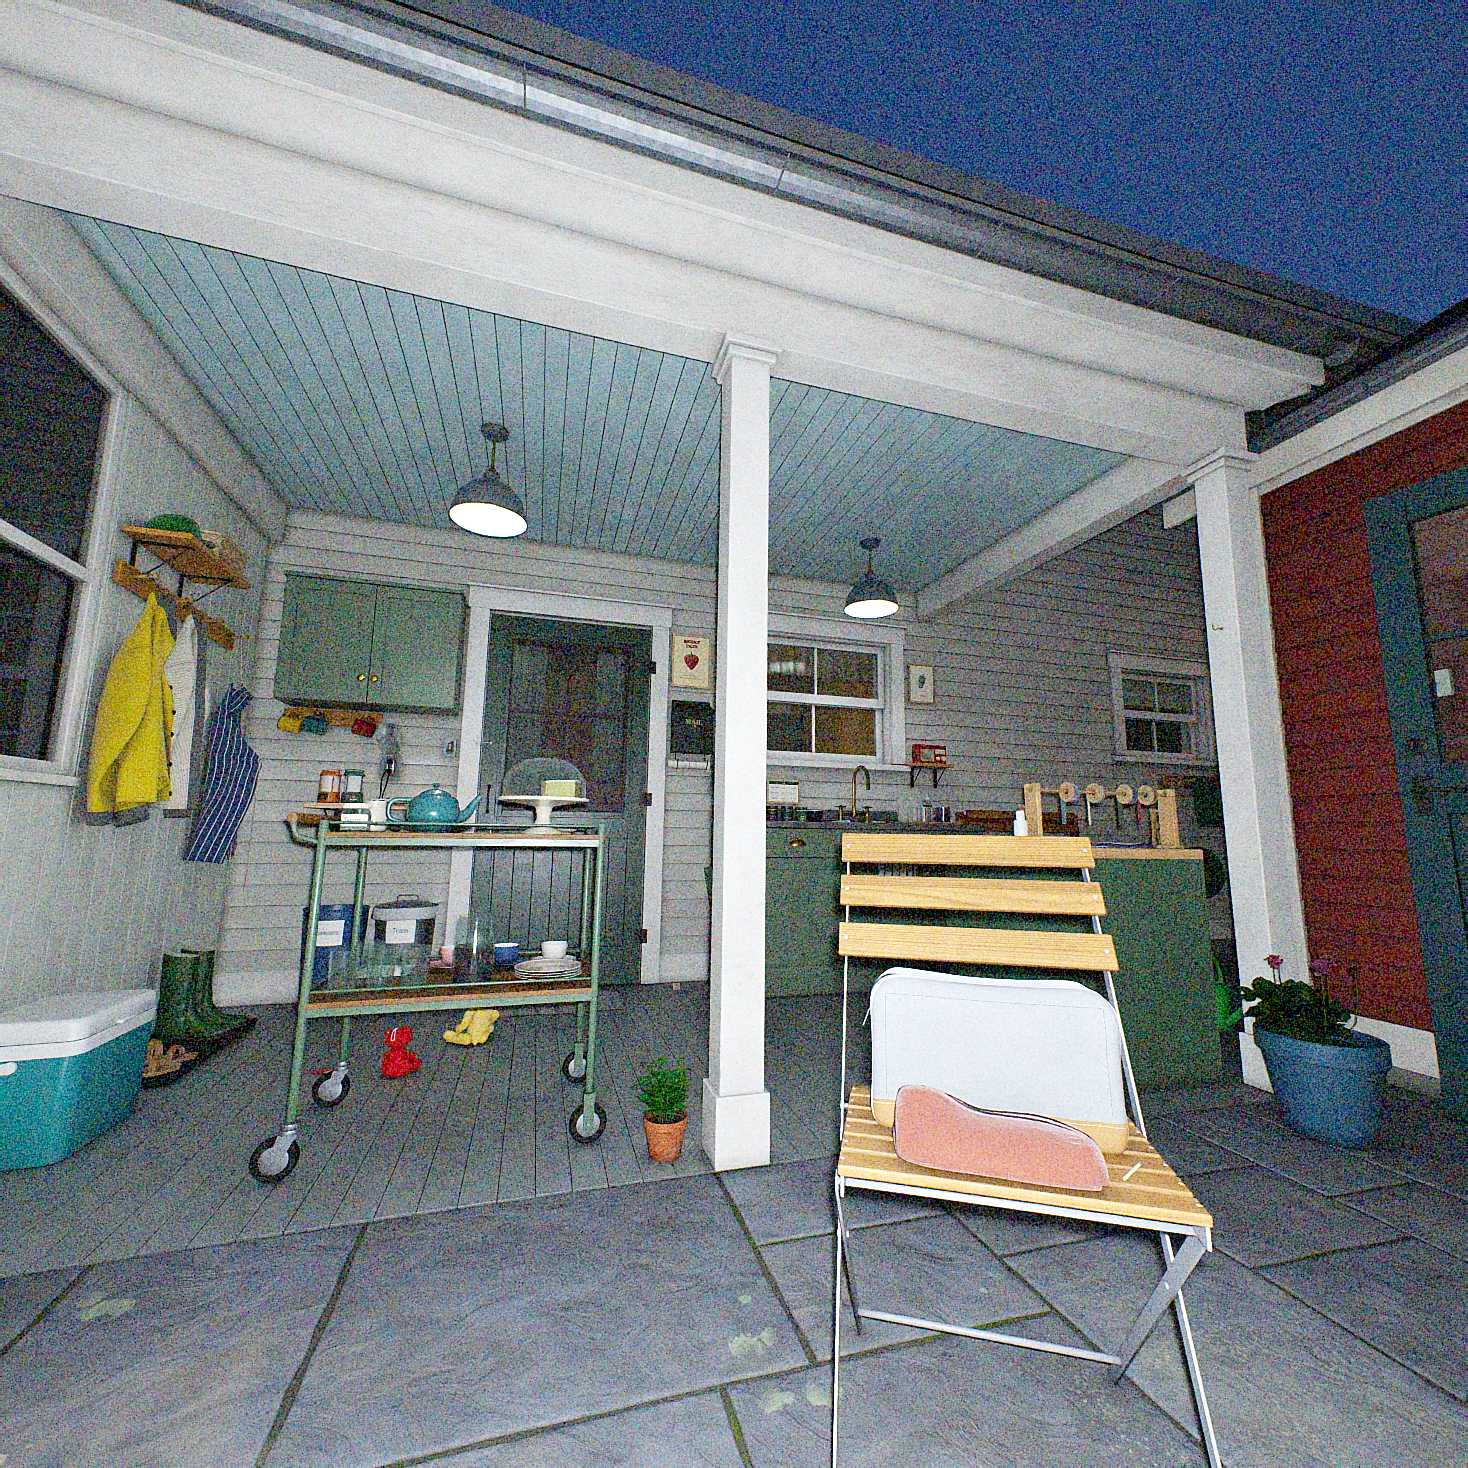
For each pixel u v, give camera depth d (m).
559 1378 1.029
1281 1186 1.644
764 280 2.035
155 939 2.630
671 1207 1.492
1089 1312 1.191
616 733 4.038
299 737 3.367
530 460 3.020
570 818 3.664
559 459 3.007
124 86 1.557
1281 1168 1.734
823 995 3.478
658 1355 1.075
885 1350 1.099
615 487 3.240
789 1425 0.954
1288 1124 1.973
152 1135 1.828
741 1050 1.714
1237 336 2.327
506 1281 1.244
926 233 1.971
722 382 2.086
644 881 3.734
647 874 3.744
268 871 3.256
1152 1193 0.723
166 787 2.323
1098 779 4.805
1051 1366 1.069
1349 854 2.538
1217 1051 2.355
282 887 3.266
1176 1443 0.944
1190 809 5.015
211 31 1.470
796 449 2.901
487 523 2.878
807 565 4.135
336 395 2.600
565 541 3.848
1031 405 2.290
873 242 1.923
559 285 1.846
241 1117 1.940
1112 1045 0.825
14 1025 1.682
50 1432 0.945
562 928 3.583
